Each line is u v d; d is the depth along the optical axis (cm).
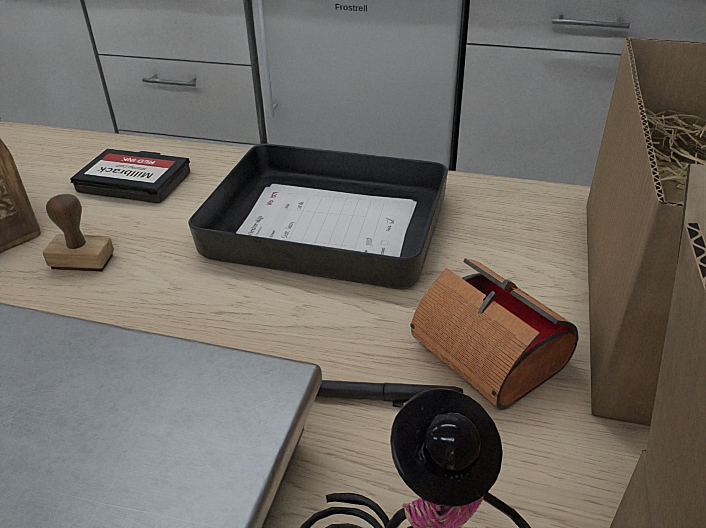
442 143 174.1
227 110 186.5
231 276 52.9
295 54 170.2
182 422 33.3
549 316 39.7
